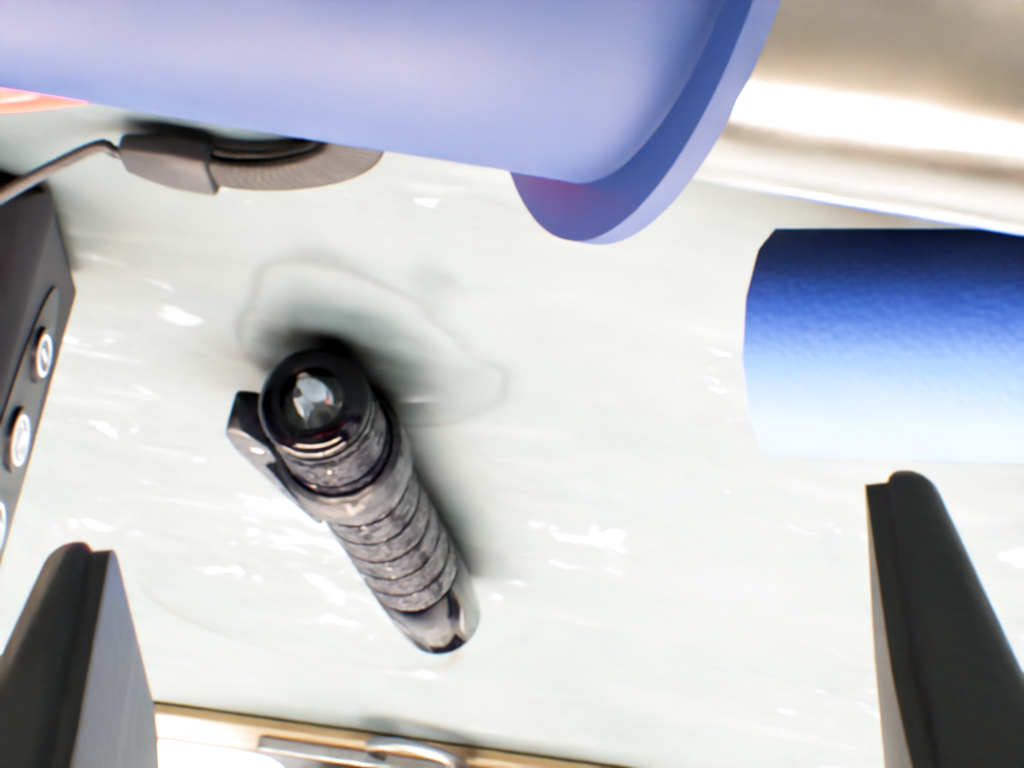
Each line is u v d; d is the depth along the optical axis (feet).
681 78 0.606
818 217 1.180
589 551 1.695
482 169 1.209
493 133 0.622
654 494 1.568
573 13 0.590
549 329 1.368
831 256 1.102
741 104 0.621
